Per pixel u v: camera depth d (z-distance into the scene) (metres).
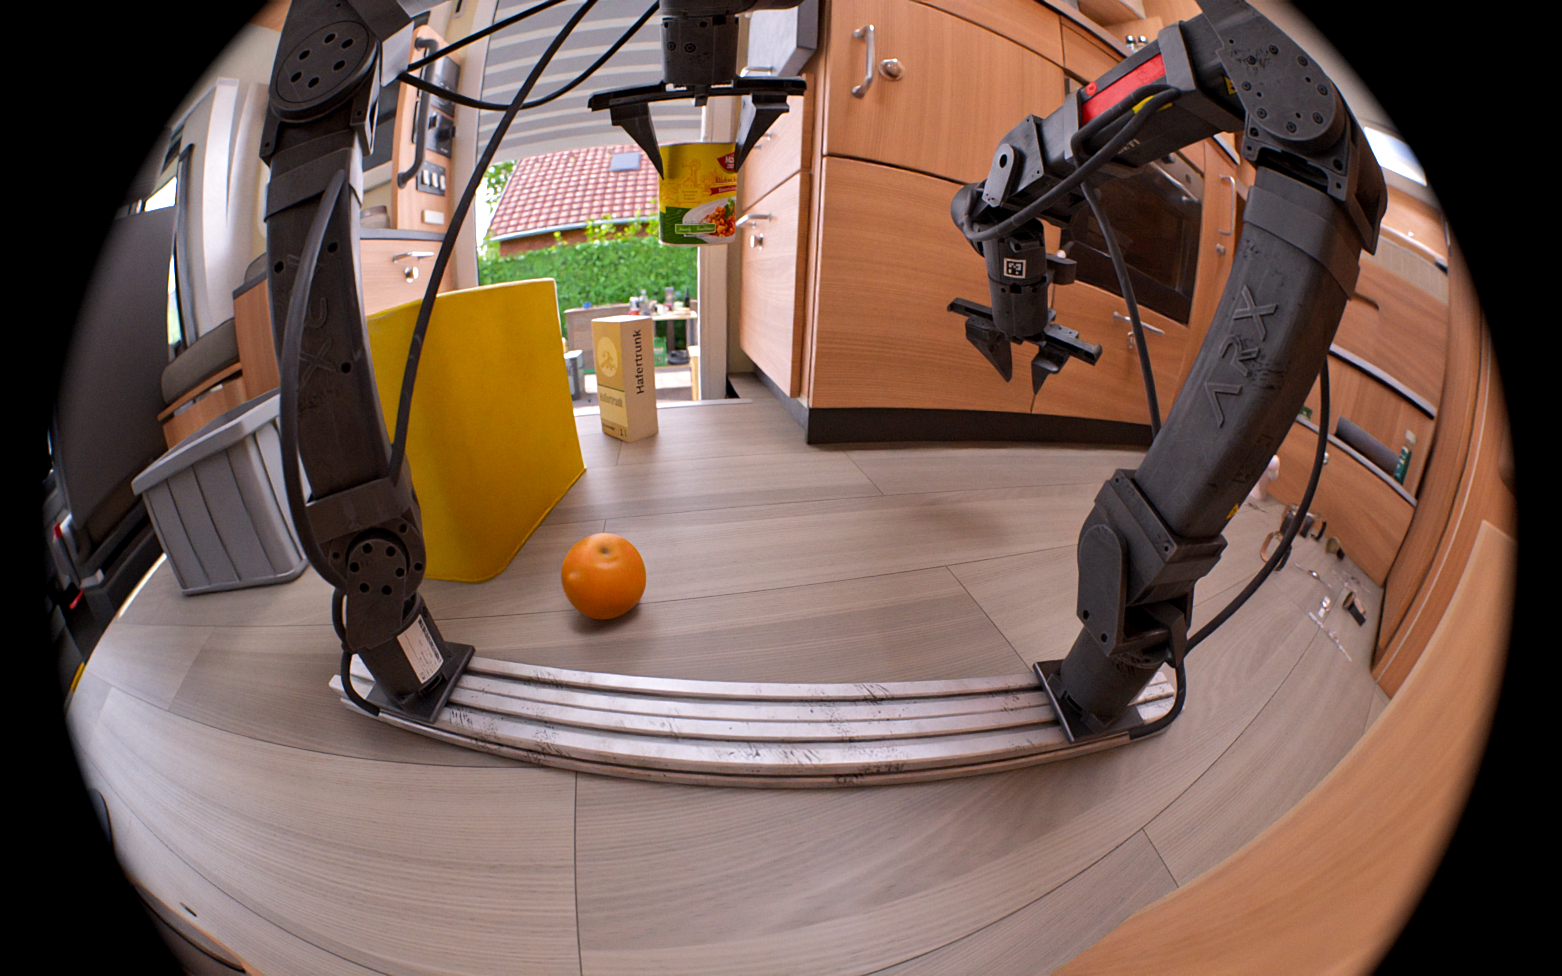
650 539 0.459
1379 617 0.296
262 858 0.097
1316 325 0.074
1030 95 0.389
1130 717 0.229
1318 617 0.332
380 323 0.248
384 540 0.171
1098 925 0.143
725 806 0.228
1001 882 0.181
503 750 0.229
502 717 0.235
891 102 0.393
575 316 4.732
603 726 0.237
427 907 0.136
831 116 0.398
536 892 0.166
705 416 0.809
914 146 0.434
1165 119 0.105
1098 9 0.419
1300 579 0.416
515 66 1.141
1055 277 0.346
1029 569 0.436
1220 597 0.388
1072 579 0.422
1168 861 0.162
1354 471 0.448
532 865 0.179
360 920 0.108
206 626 0.232
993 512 0.540
